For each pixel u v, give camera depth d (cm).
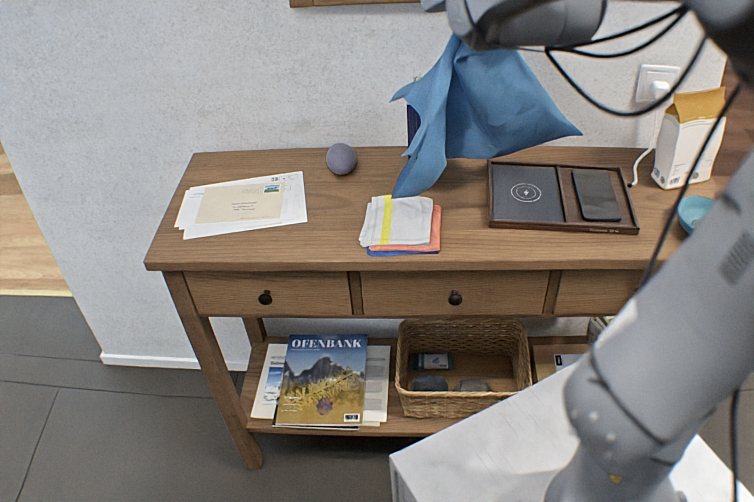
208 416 176.7
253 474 162.1
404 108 125.7
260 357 166.8
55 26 114.0
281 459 165.4
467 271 107.7
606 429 43.7
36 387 185.6
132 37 116.3
